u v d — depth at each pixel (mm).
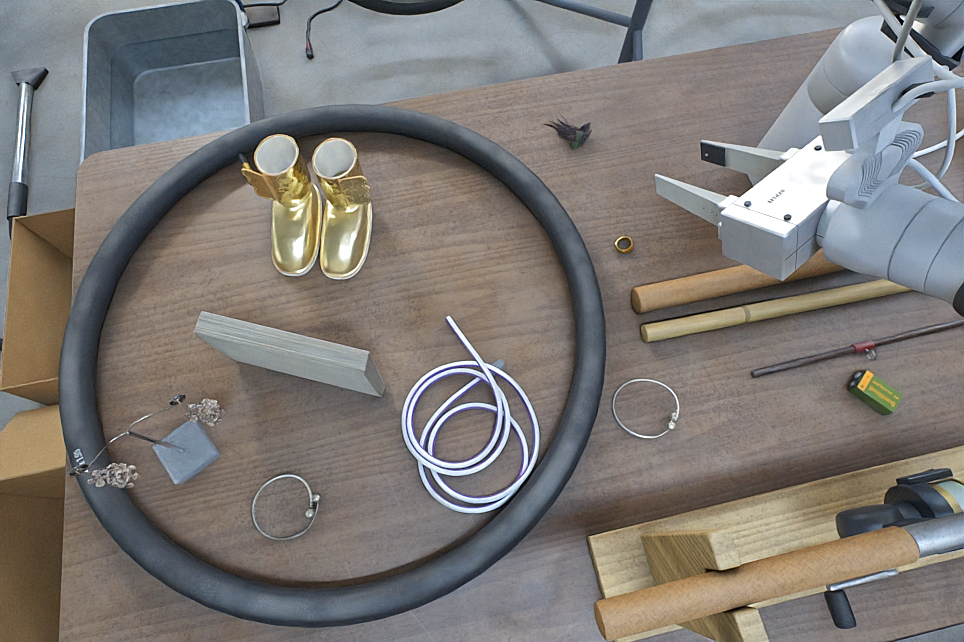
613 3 1848
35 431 1078
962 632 1217
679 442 613
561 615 552
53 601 1131
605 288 675
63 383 593
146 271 676
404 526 579
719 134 756
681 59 801
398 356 643
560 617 552
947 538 405
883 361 647
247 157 734
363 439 610
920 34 491
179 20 1541
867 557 398
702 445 612
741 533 565
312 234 671
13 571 1049
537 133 753
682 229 705
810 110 603
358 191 624
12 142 1630
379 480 595
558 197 718
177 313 657
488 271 681
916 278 425
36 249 1276
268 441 607
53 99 1686
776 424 621
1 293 1464
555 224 669
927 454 597
